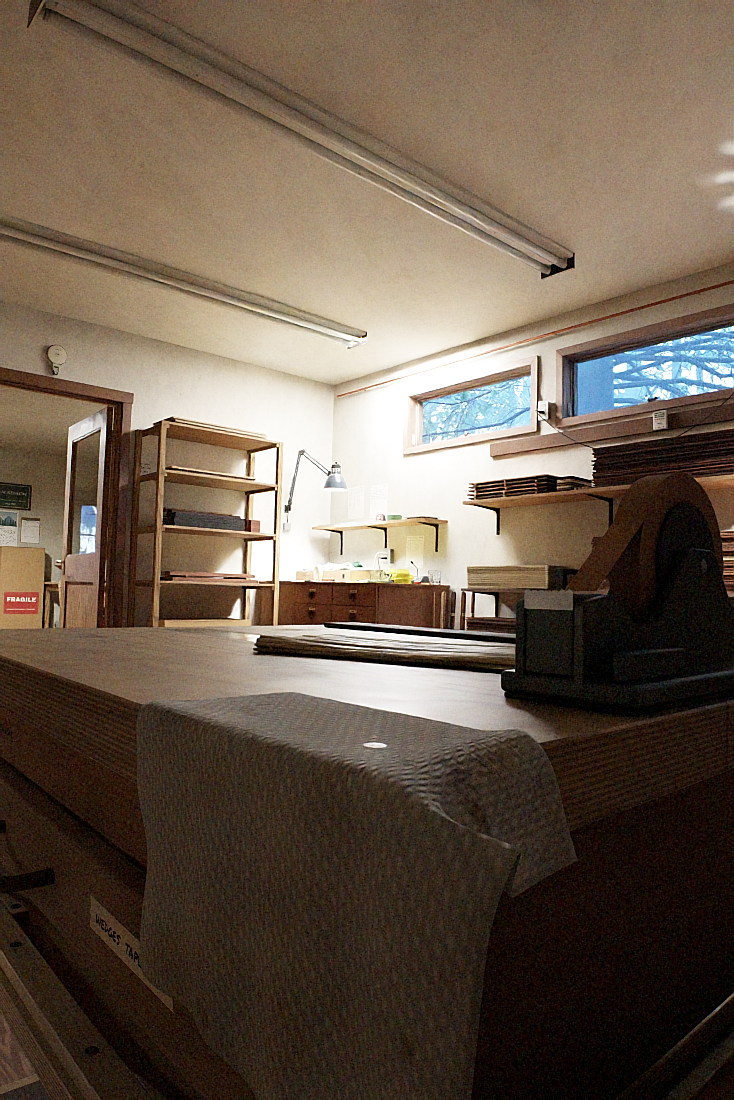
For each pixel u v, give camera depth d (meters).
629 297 3.817
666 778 0.314
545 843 0.223
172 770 0.282
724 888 0.403
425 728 0.273
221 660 0.511
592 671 0.333
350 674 0.448
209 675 0.423
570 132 2.479
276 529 4.874
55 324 4.314
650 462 3.394
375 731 0.264
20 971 0.487
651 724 0.306
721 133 2.436
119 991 0.338
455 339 4.632
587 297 3.901
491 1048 0.263
